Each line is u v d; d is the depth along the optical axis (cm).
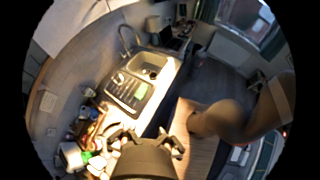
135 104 55.0
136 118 50.3
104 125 45.6
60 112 33.0
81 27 15.8
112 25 47.0
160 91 57.4
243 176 34.9
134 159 5.7
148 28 73.6
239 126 17.2
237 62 138.3
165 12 95.1
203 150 48.3
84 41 35.2
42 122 16.9
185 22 133.8
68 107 39.9
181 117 60.9
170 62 67.4
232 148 65.7
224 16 93.4
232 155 60.9
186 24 130.4
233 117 19.2
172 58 69.3
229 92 143.8
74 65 36.2
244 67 139.7
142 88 58.0
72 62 33.9
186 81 160.2
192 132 53.4
